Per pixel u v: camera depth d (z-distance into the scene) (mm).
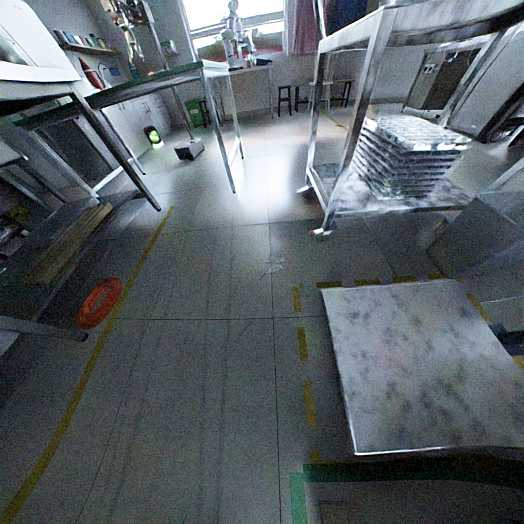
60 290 833
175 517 317
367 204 637
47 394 506
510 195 460
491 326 426
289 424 417
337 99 2736
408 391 355
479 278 588
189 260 852
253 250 841
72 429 438
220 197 1216
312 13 1946
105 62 2127
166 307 695
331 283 672
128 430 433
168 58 2384
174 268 830
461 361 370
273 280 717
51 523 331
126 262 906
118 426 440
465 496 289
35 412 472
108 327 661
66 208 979
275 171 1380
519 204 484
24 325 442
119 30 2077
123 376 534
